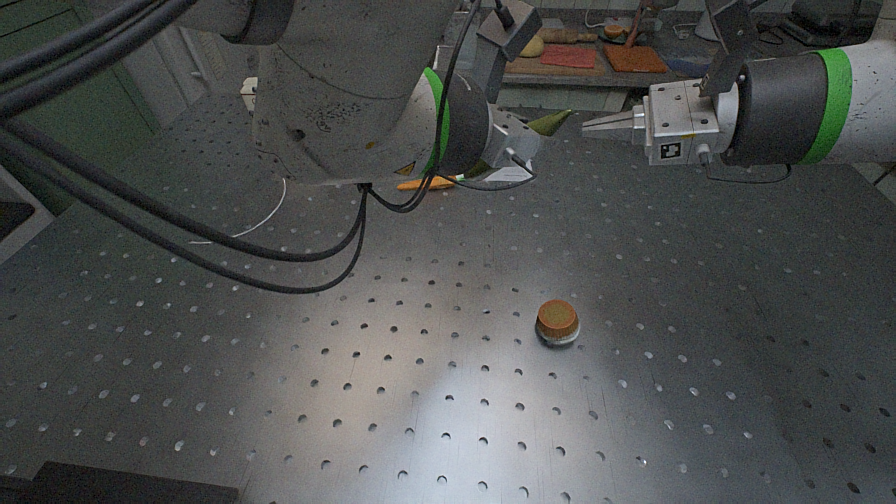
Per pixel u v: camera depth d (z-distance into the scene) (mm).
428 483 460
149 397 536
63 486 430
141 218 796
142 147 986
